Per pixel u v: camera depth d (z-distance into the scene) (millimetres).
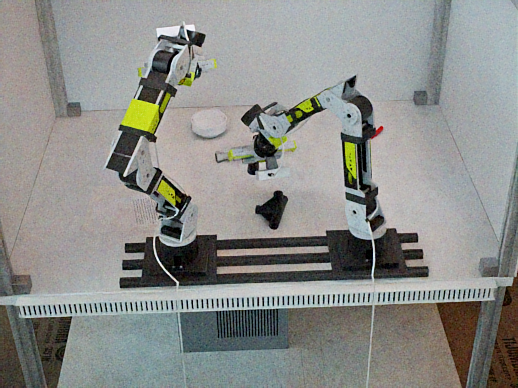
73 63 2712
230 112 2786
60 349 3074
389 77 2782
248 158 2256
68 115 2778
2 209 2127
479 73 2317
